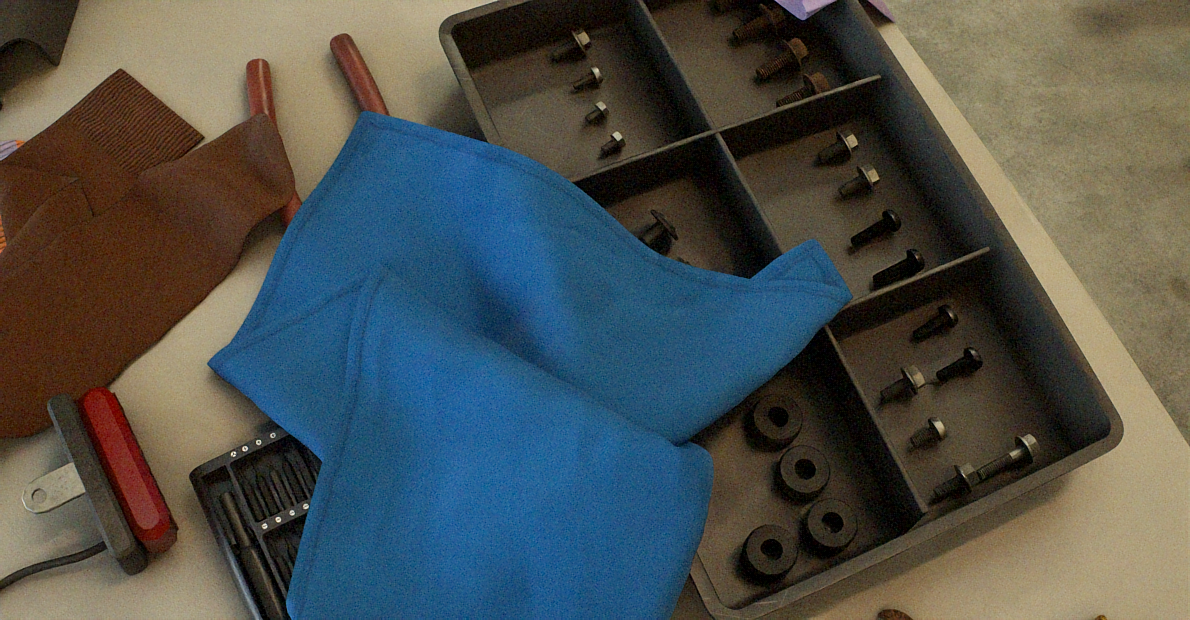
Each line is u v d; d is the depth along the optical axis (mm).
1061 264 598
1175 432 562
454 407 516
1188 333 1416
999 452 551
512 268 549
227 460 519
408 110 620
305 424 517
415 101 622
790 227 596
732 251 589
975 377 566
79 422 511
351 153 596
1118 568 531
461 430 512
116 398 527
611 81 629
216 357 546
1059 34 1603
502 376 502
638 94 626
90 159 598
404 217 577
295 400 525
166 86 622
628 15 633
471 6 650
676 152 579
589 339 518
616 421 477
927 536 494
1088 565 532
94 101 614
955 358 570
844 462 546
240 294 572
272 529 507
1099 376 572
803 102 588
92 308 554
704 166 603
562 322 523
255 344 547
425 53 635
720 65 636
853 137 603
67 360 546
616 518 474
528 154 608
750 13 652
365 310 541
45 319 549
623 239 563
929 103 635
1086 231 1470
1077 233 1468
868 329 575
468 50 614
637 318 541
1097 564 532
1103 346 579
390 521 509
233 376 540
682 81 593
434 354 521
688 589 522
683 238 591
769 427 541
